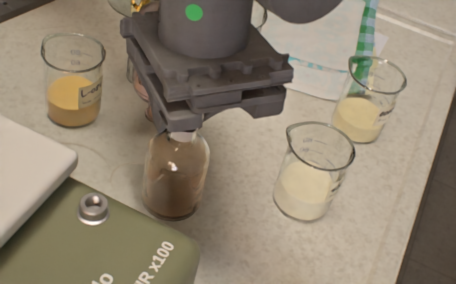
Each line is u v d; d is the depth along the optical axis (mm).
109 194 517
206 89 355
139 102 603
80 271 373
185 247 397
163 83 362
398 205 554
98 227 398
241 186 546
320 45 689
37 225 392
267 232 514
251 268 486
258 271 485
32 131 408
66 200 409
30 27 662
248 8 369
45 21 673
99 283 369
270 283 479
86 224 397
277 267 490
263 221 521
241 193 540
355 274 497
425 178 588
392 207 555
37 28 662
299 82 656
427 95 682
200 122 369
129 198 517
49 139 405
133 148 559
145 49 389
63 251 381
